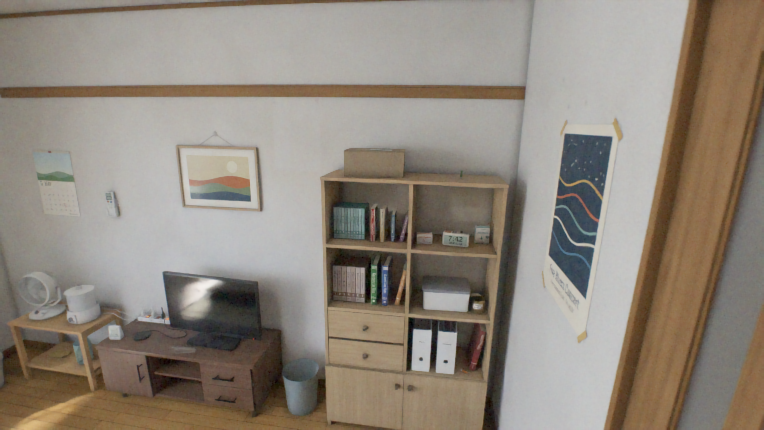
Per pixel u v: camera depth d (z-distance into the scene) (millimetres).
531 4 1749
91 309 2344
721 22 565
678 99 630
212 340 2229
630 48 821
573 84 1174
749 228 513
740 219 530
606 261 891
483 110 1898
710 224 574
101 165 2292
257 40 1970
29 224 2488
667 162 657
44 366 2375
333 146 2055
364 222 1924
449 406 1981
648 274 711
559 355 1172
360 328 1962
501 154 1939
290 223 2206
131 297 2512
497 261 1764
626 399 782
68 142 2286
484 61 1841
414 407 2014
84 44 2112
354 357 2012
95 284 2531
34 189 2411
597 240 944
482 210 2009
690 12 604
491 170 1967
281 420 2172
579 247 1059
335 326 1980
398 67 1905
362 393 2039
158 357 2217
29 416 2114
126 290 2504
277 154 2111
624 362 762
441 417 2006
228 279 2110
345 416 2095
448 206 2030
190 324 2241
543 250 1410
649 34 745
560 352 1165
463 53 1845
